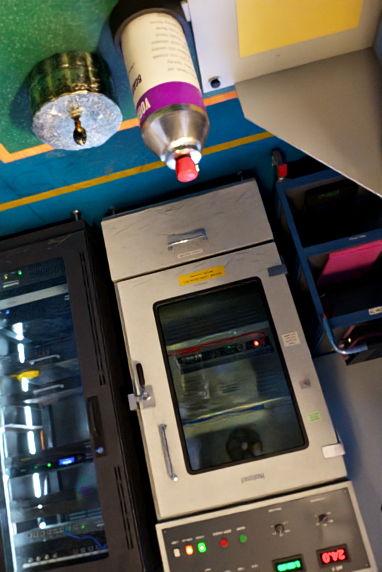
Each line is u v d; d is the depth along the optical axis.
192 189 2.408
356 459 2.500
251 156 2.249
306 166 2.443
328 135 0.587
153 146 0.457
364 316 1.947
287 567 1.716
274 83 0.621
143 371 2.020
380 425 2.533
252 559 1.744
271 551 1.744
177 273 2.134
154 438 1.931
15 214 2.274
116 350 2.242
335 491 1.775
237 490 1.827
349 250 2.104
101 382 2.034
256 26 0.549
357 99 0.597
